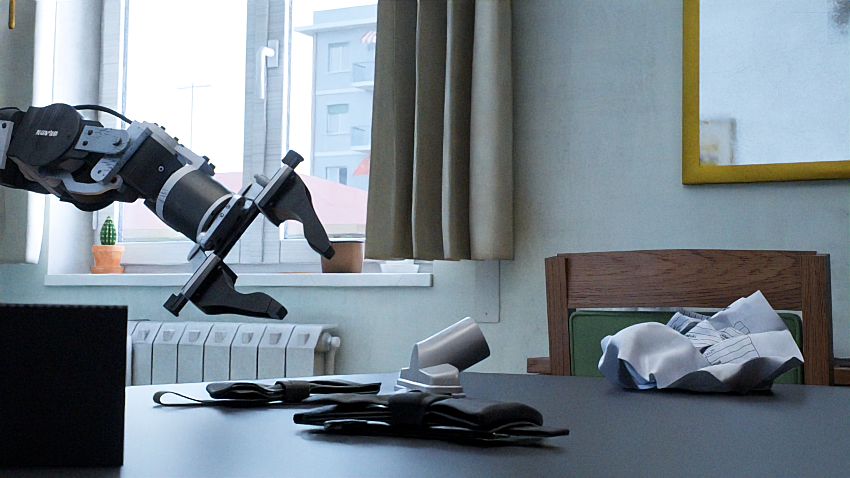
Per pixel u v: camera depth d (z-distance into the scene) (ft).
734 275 5.910
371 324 10.166
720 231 8.864
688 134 8.914
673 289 6.023
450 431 2.246
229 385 3.072
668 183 9.063
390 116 9.855
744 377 3.712
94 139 3.825
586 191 9.357
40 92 11.502
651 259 6.088
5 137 3.986
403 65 9.499
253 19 11.518
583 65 9.425
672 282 6.027
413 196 9.254
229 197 3.738
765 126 8.678
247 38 11.538
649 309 8.789
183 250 11.750
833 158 8.450
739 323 4.091
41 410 1.745
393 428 2.289
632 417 2.816
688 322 4.099
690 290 5.985
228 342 10.364
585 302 6.278
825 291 5.730
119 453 1.769
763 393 3.858
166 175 3.862
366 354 10.172
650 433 2.420
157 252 11.896
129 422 2.477
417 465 1.835
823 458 2.015
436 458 1.931
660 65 9.141
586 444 2.186
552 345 6.389
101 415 1.766
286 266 11.280
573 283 6.322
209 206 3.711
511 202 9.294
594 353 6.255
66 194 4.132
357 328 10.226
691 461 1.944
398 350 10.035
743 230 8.788
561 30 9.526
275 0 11.413
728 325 4.130
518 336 9.550
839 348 8.437
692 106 8.913
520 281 9.568
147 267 12.037
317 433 2.312
